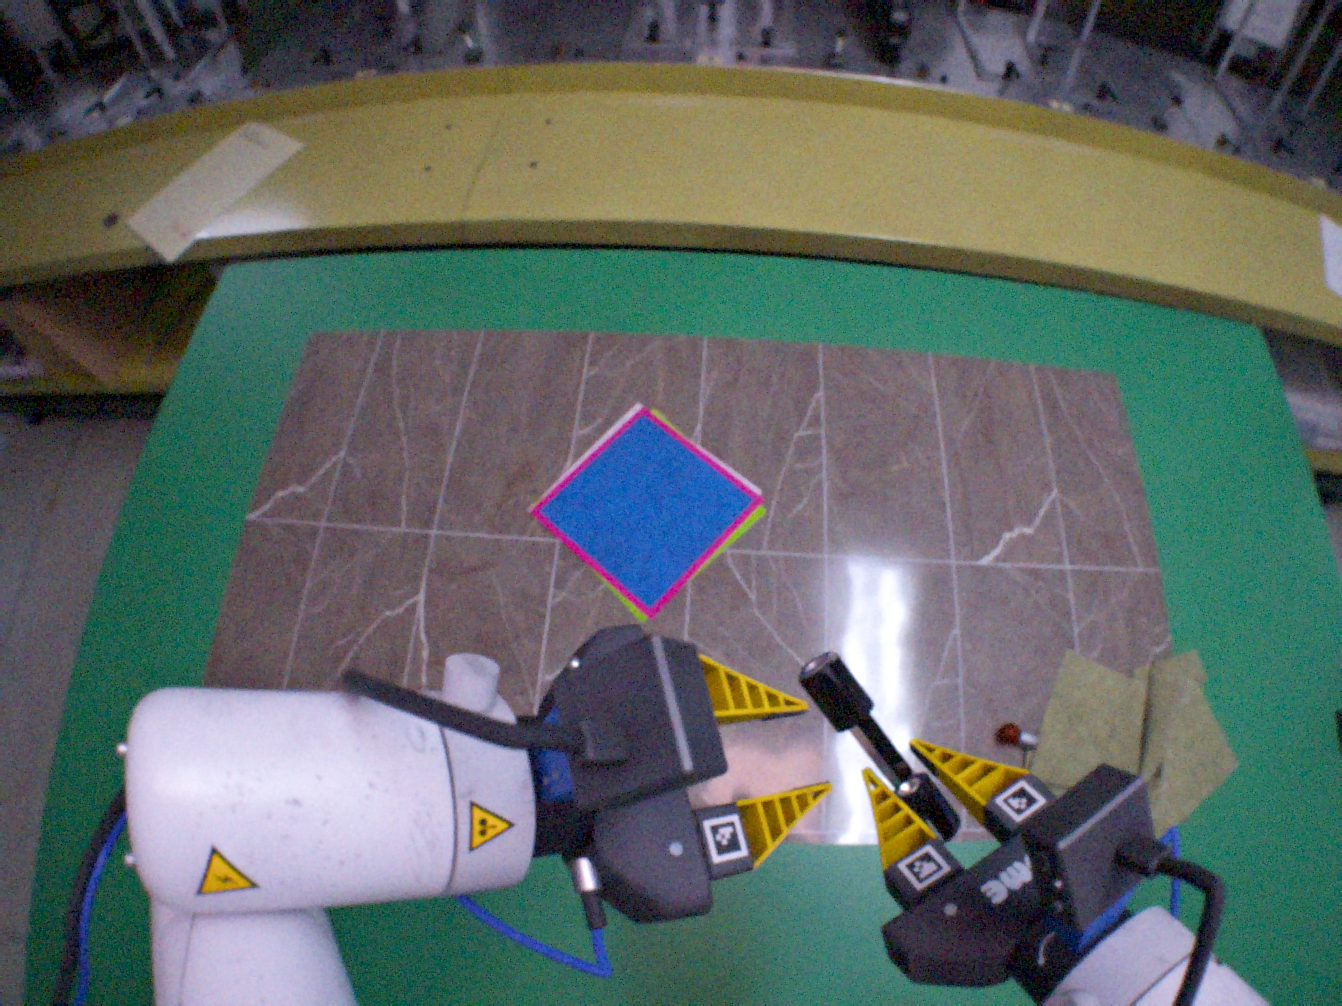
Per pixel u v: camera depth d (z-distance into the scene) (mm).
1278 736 696
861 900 653
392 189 1090
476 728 175
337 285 1010
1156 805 660
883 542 820
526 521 836
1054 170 1113
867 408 899
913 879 305
